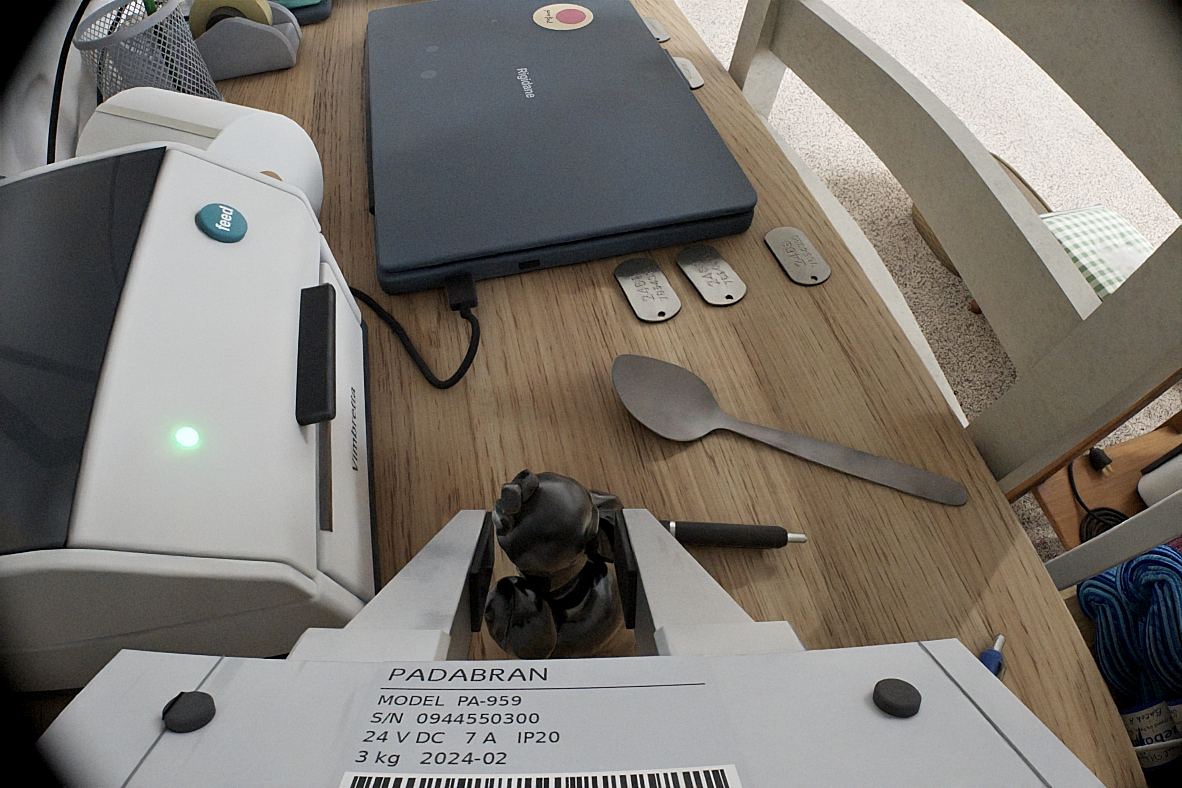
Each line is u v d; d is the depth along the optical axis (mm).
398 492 273
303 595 168
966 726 68
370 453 272
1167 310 204
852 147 1669
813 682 77
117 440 142
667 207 348
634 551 134
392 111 395
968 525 273
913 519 274
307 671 75
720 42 1976
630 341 326
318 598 177
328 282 255
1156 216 1594
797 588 255
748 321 336
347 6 541
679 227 353
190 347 171
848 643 243
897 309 392
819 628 246
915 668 80
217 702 67
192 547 143
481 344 321
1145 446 963
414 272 326
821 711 72
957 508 277
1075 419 250
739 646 95
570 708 71
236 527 153
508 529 123
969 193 311
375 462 281
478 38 454
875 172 1609
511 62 433
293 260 219
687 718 70
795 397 309
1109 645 360
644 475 282
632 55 444
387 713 68
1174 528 268
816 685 77
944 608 251
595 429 295
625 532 146
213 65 452
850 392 312
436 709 70
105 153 199
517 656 146
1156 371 220
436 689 73
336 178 394
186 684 69
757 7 444
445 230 331
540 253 338
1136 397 244
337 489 215
